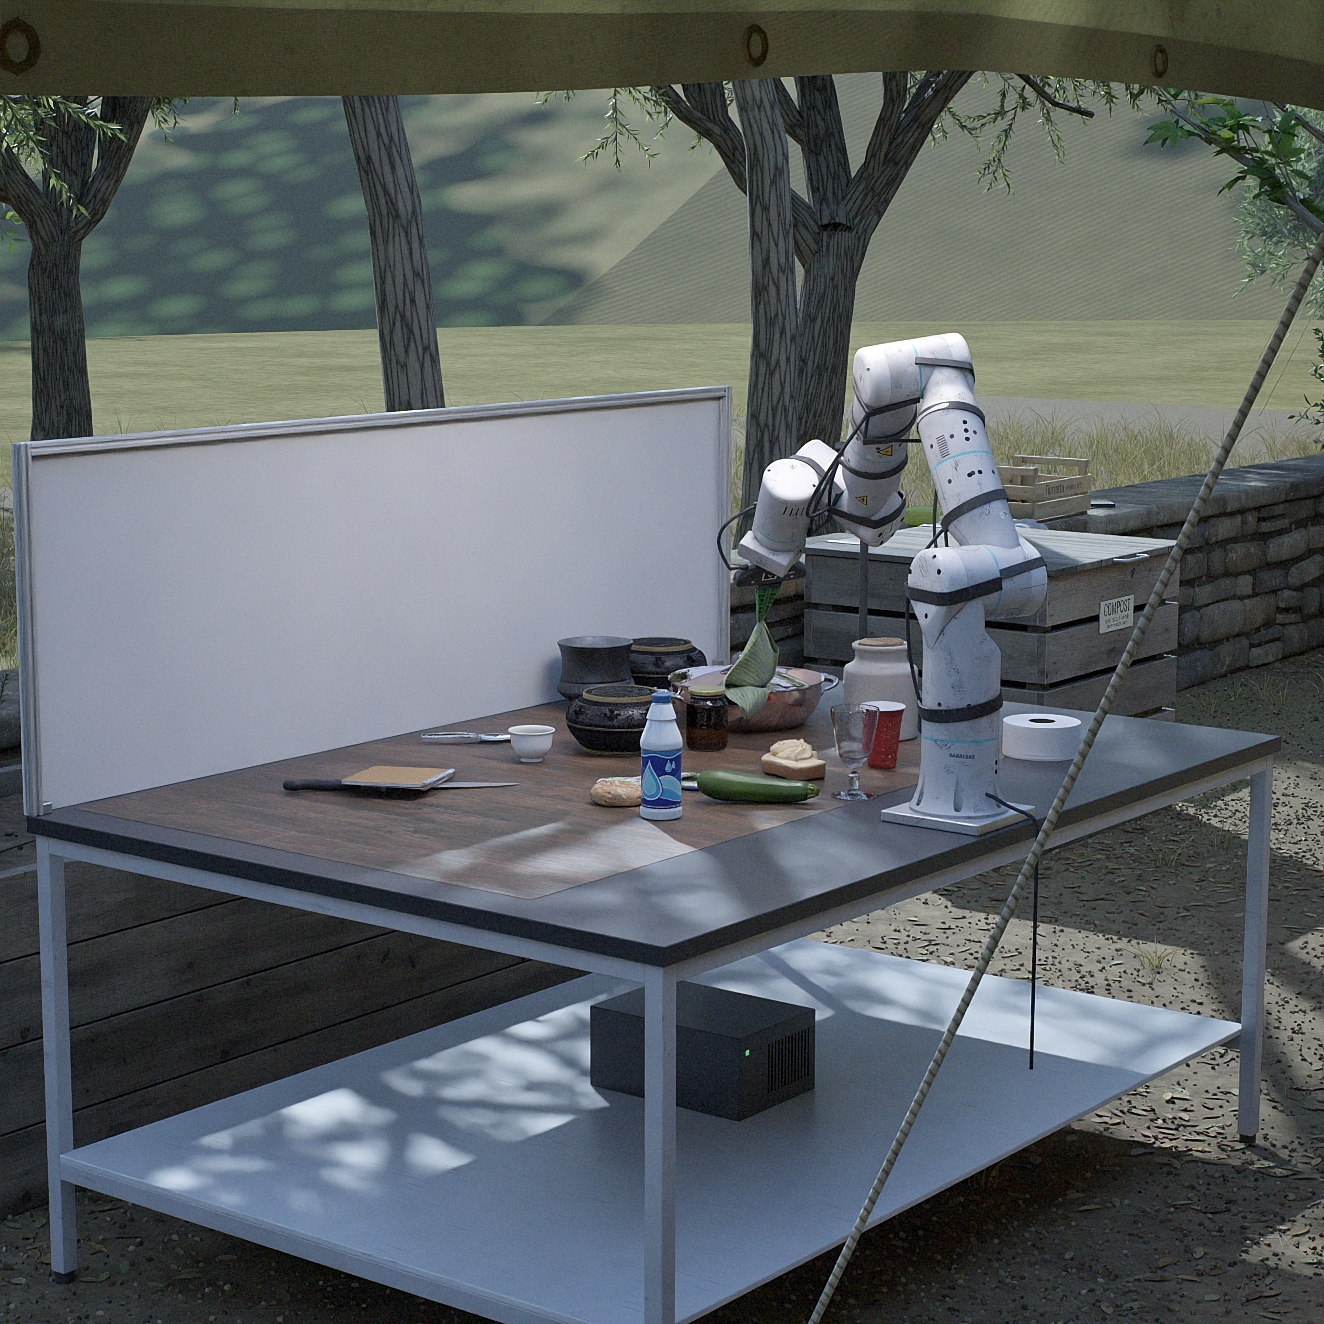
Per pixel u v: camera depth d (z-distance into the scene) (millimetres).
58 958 4468
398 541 5075
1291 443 19863
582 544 5505
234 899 5237
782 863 4128
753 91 10111
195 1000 5165
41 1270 4595
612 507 5570
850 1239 2167
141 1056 5067
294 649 4888
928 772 4387
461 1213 4253
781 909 3870
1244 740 5101
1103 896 7162
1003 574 4335
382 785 4566
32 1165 4880
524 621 5385
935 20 1589
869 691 5053
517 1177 4413
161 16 1135
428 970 5696
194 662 4699
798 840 4280
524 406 5291
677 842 4261
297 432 4813
